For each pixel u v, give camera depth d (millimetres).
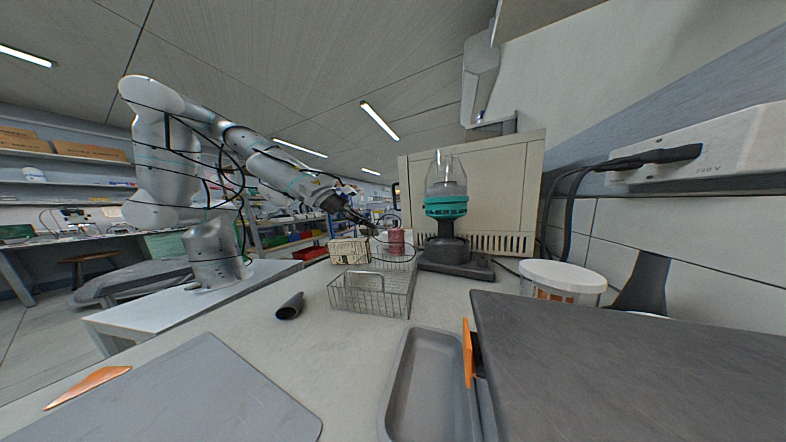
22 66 1173
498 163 342
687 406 52
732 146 122
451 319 194
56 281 1704
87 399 126
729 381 58
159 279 1073
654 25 197
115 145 2001
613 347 73
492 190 358
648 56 204
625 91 231
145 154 369
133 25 957
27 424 114
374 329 185
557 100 386
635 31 218
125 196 2061
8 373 776
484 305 106
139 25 958
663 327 82
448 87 1616
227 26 986
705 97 157
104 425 110
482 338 82
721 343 72
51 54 1099
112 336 415
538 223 460
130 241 2091
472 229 395
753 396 53
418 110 1995
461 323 187
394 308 220
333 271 355
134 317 388
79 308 1310
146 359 161
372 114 1975
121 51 1103
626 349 72
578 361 68
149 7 877
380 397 119
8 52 1043
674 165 154
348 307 227
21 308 1355
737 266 135
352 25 1015
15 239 1546
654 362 66
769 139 111
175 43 1068
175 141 388
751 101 133
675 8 179
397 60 1281
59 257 1717
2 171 1502
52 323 1136
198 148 435
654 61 198
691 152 139
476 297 115
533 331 84
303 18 964
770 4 125
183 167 413
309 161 3956
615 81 246
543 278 168
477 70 941
